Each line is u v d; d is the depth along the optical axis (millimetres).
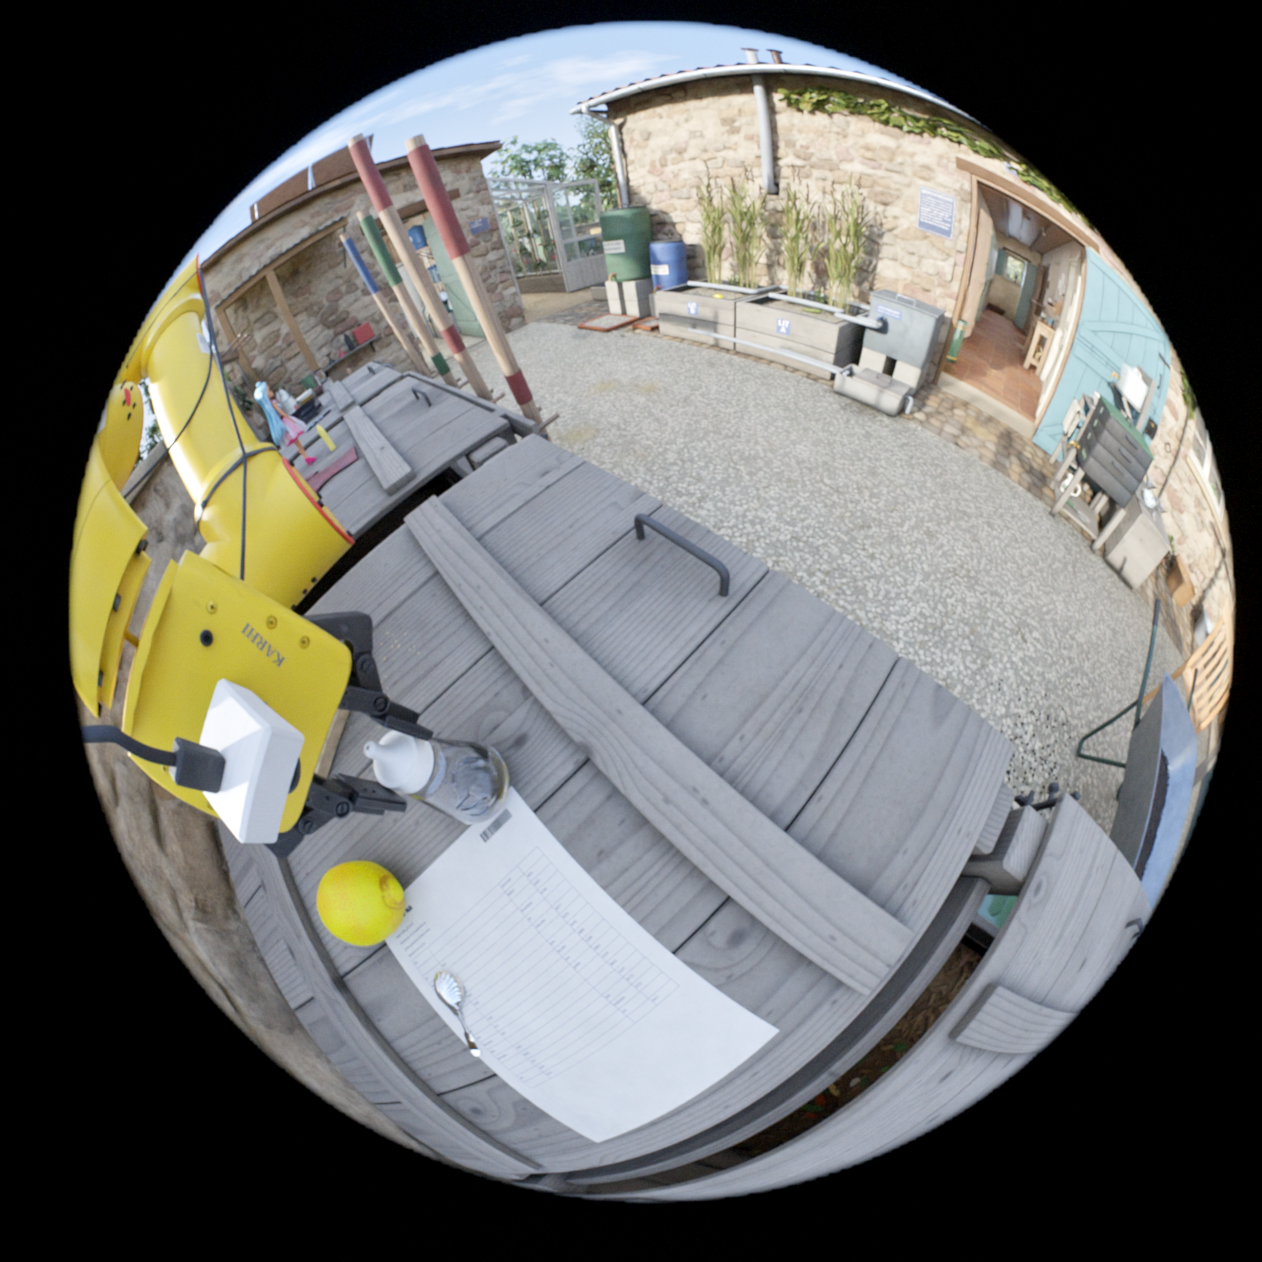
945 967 392
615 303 3561
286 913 192
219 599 79
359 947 200
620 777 267
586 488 478
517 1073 143
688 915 222
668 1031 170
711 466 1889
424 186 263
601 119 1695
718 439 2021
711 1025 170
